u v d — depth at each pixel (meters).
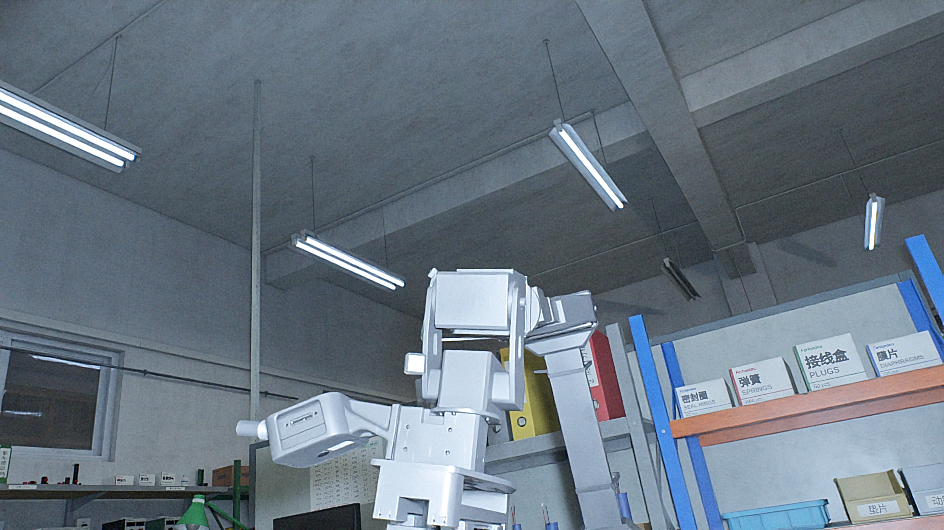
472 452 0.337
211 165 4.856
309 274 6.151
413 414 0.352
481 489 0.402
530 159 5.086
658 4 3.951
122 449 4.447
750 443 2.064
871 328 1.993
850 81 4.949
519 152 5.161
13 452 3.906
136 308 4.890
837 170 6.268
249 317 5.888
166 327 5.072
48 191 4.566
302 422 0.357
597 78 4.519
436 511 0.270
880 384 1.562
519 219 6.331
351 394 6.834
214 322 5.511
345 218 5.860
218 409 5.263
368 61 4.071
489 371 0.356
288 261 6.136
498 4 3.783
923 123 5.668
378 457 2.751
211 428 5.145
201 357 5.228
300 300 6.588
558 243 6.969
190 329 5.268
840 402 1.592
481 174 5.286
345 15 3.708
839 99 5.153
